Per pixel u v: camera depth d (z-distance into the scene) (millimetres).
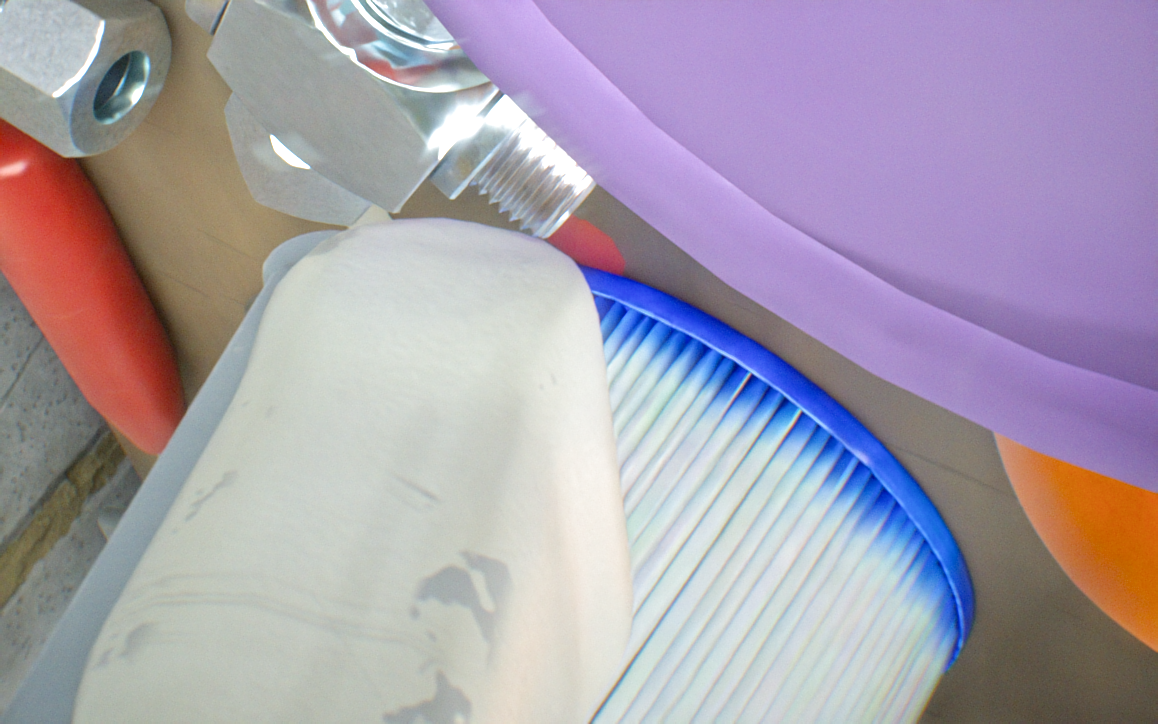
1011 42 93
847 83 103
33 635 567
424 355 61
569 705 59
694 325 290
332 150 252
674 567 270
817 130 107
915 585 289
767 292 119
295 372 60
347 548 52
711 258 120
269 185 277
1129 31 88
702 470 277
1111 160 94
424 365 60
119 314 423
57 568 567
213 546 52
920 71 98
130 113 332
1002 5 91
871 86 102
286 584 50
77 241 404
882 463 285
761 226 116
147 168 392
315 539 52
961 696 331
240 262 397
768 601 273
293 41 237
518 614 53
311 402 58
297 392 59
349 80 235
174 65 349
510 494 56
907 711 292
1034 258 104
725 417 284
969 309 111
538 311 63
